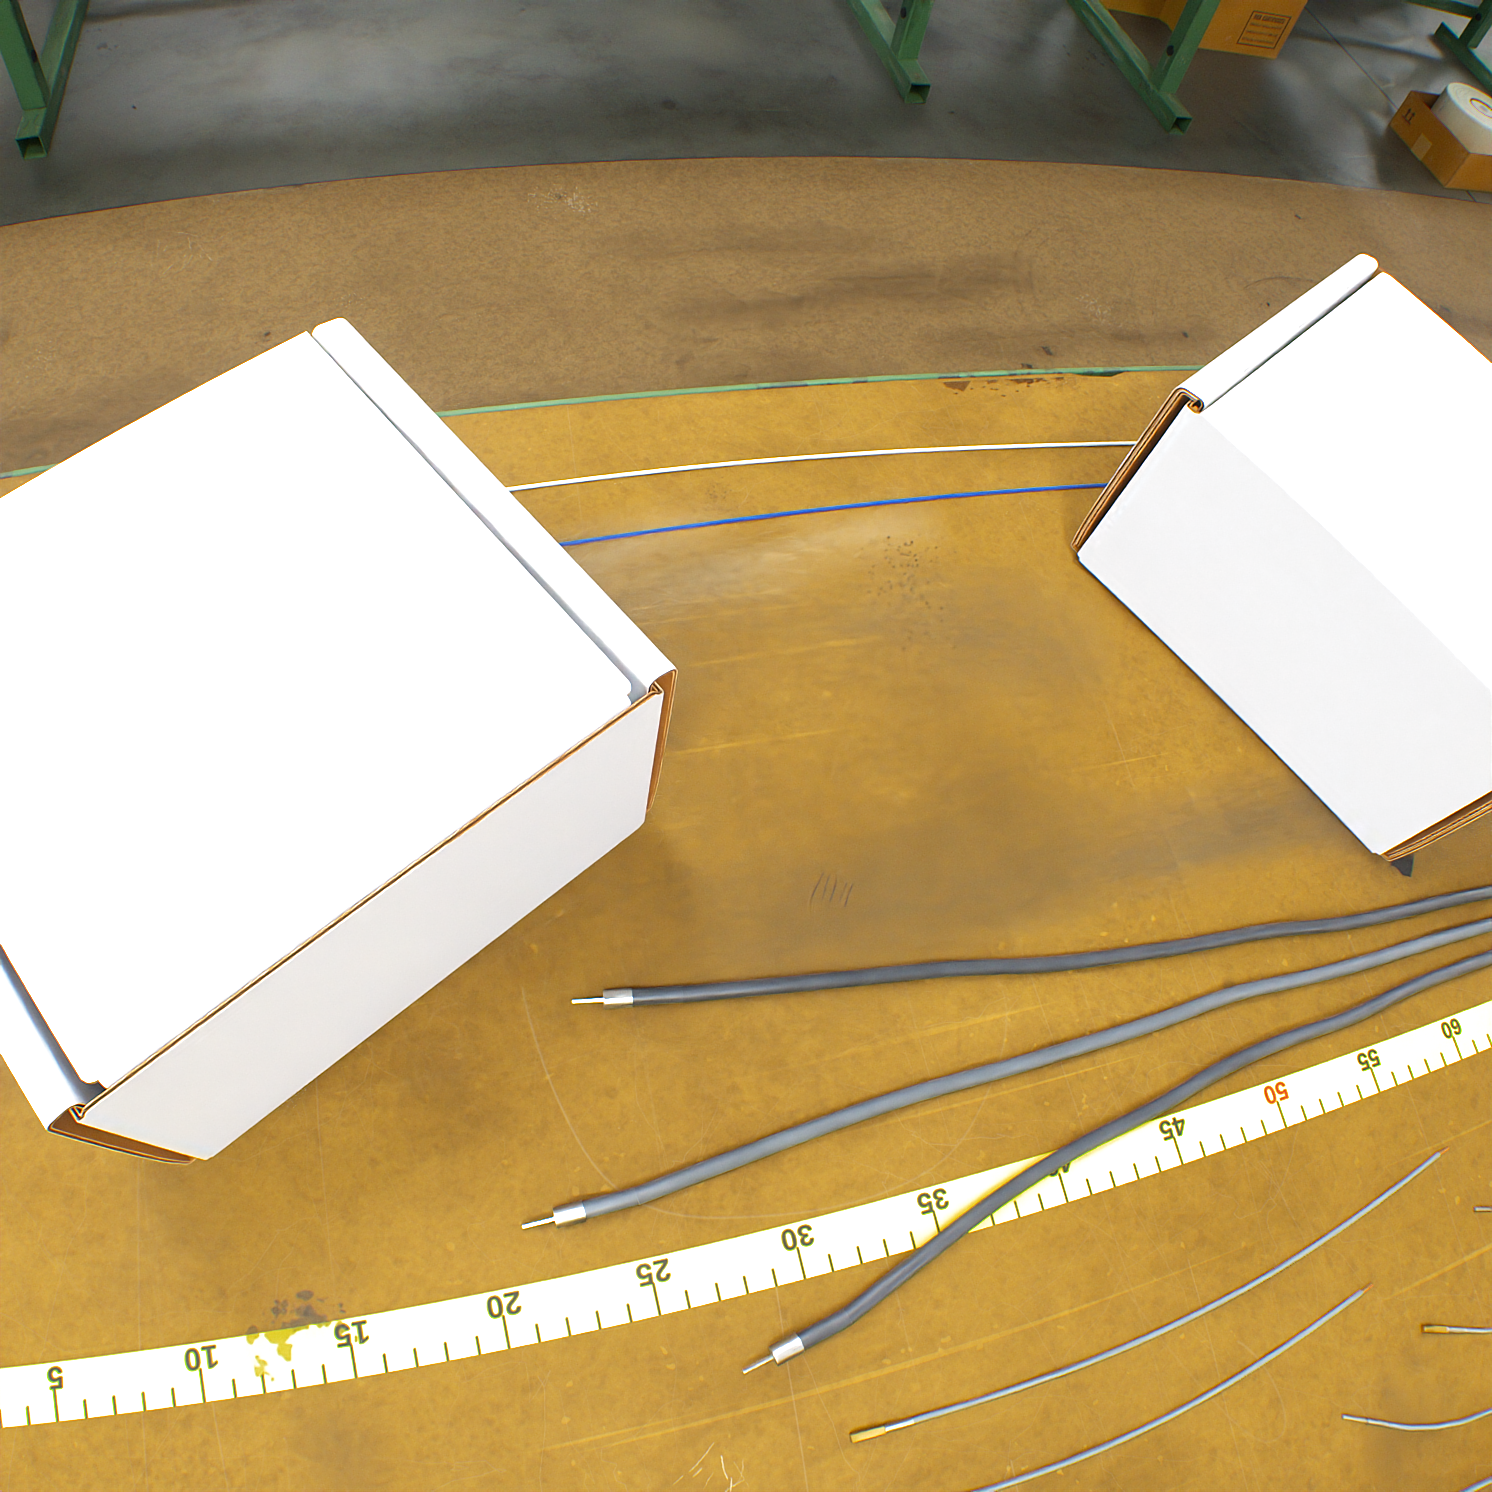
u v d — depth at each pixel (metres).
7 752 0.269
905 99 2.137
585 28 2.120
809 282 1.824
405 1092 0.354
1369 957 0.421
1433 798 0.405
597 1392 0.321
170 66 1.912
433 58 2.006
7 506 0.302
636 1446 0.315
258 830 0.271
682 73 2.082
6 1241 0.310
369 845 0.274
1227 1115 0.389
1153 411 0.551
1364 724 0.414
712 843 0.409
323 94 1.913
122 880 0.260
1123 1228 0.366
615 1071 0.367
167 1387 0.300
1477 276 2.242
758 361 1.720
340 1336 0.316
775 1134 0.362
